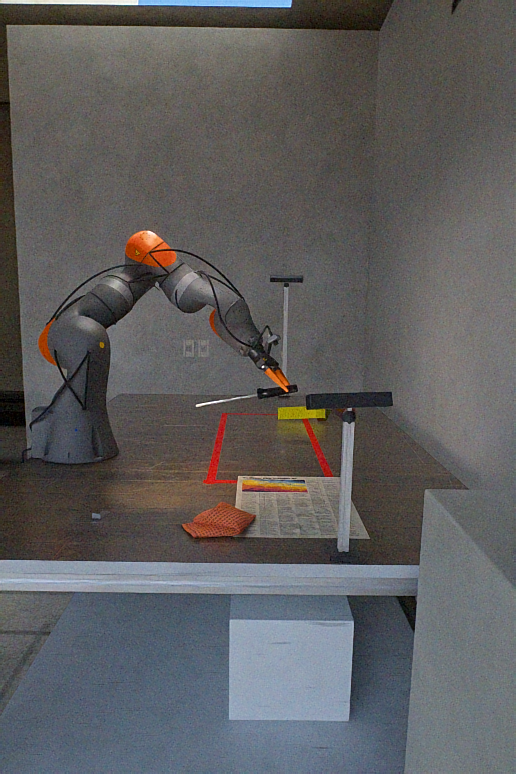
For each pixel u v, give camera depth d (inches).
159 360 147.58
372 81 136.36
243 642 55.75
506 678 24.01
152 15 138.53
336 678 56.47
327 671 56.34
